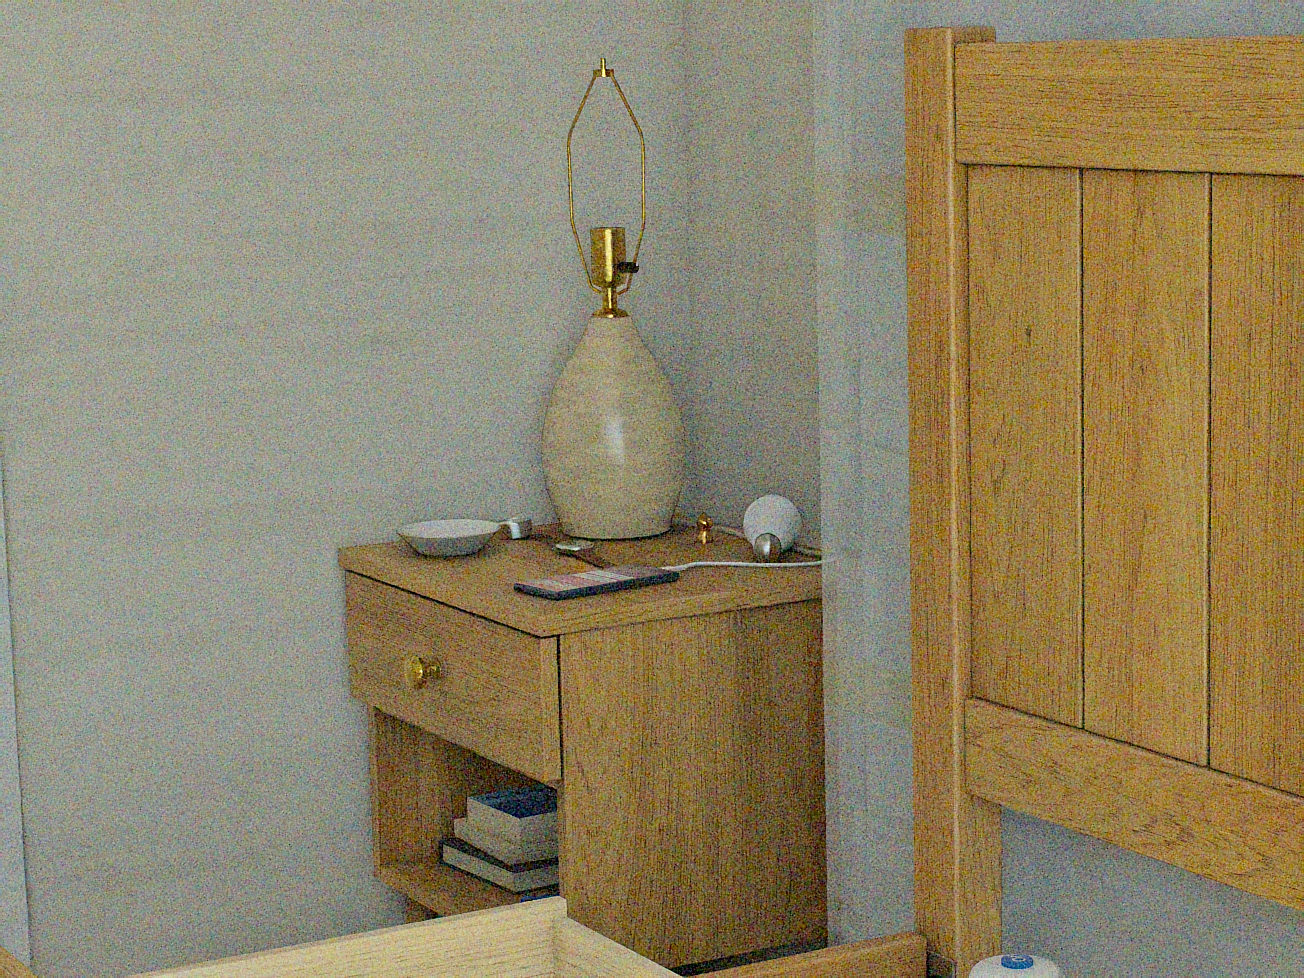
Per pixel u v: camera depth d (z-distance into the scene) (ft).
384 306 10.076
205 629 9.885
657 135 10.536
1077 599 6.805
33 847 9.671
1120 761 6.690
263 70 9.751
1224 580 6.340
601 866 8.885
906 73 7.125
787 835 9.217
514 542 9.967
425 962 6.345
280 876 10.135
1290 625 6.167
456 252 10.189
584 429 9.836
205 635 9.888
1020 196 6.847
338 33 9.870
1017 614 7.017
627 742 8.879
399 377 10.136
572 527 9.980
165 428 9.728
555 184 10.352
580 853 8.843
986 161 6.898
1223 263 6.243
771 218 10.138
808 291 9.974
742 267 10.338
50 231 9.451
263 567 9.965
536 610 8.741
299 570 10.033
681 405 10.722
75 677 9.674
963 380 7.101
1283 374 6.111
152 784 9.856
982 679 7.170
